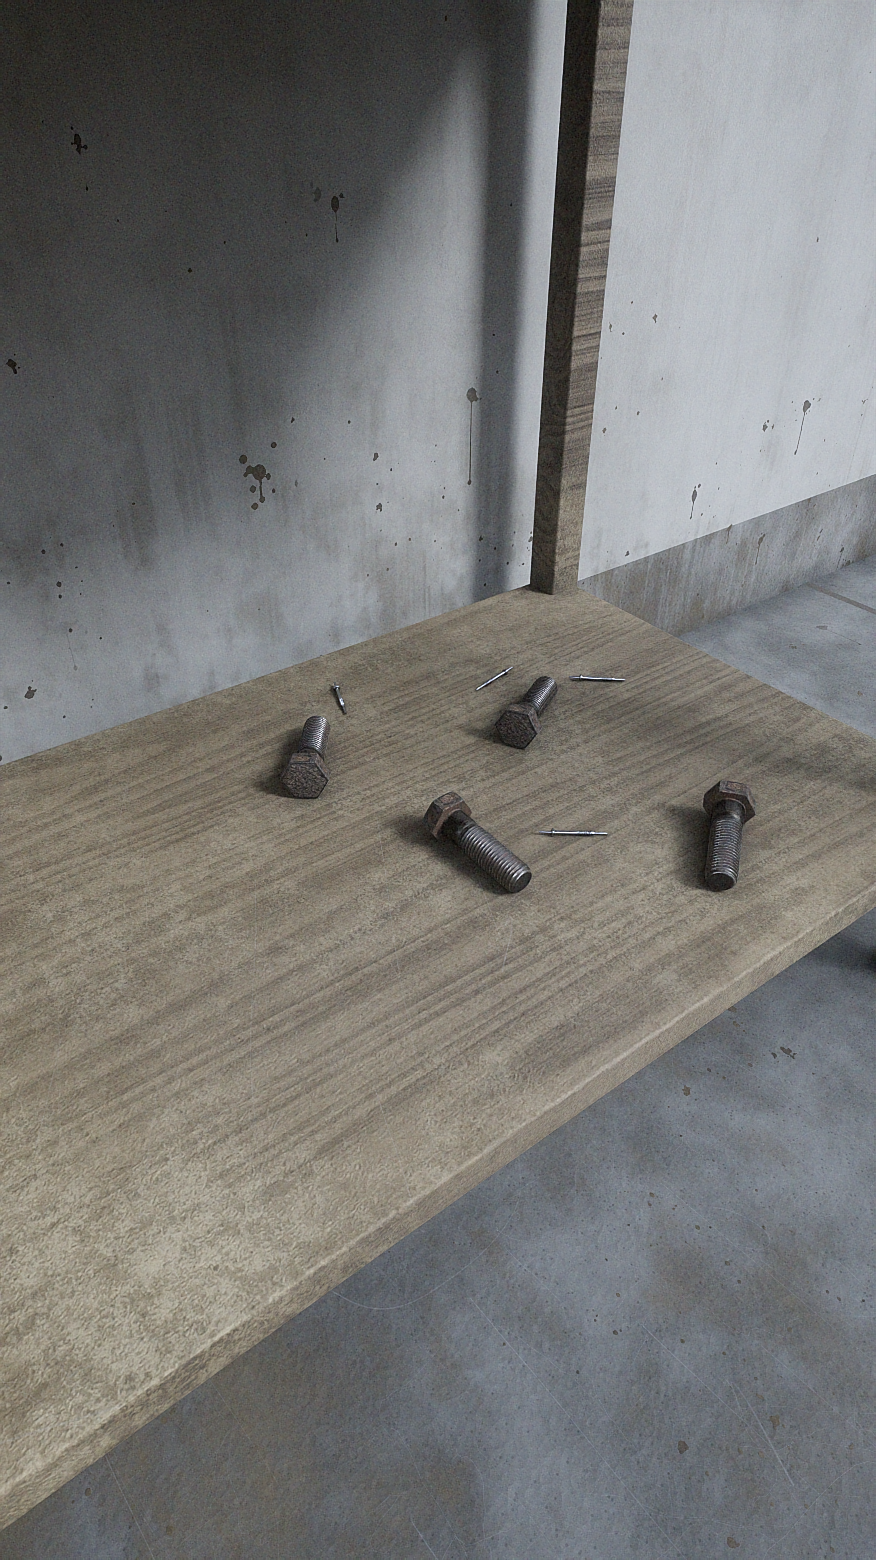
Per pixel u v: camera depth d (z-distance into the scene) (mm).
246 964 678
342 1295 701
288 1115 584
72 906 724
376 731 906
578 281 940
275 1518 600
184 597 945
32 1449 451
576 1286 706
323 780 814
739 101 1062
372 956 684
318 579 1028
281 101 791
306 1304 523
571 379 992
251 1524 598
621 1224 742
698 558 1403
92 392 808
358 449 982
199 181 783
